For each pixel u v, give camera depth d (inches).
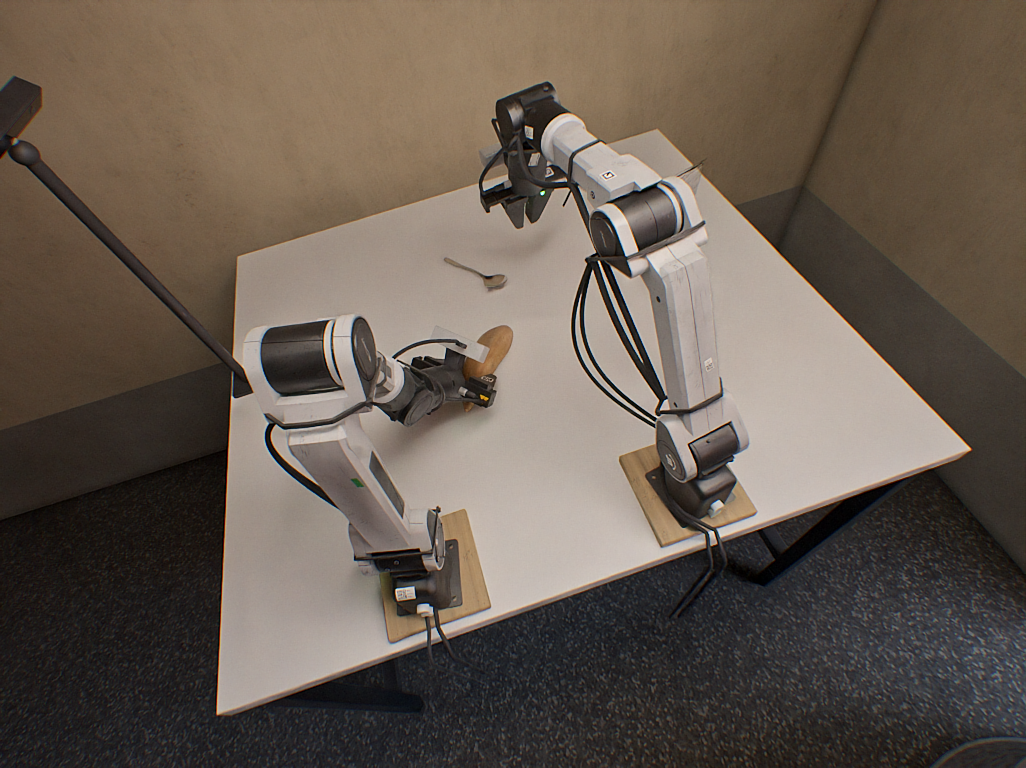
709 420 22.86
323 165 47.74
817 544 42.54
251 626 27.85
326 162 47.59
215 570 66.54
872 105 53.90
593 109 50.77
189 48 38.10
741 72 52.05
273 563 29.75
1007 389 49.24
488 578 27.52
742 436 23.44
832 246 65.38
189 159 44.13
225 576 29.71
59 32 35.42
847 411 30.10
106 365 58.99
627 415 32.04
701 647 53.80
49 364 56.72
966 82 44.52
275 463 33.74
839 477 27.94
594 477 29.98
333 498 18.58
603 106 50.81
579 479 30.04
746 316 35.17
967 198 47.42
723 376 32.68
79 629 64.58
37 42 35.51
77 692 60.20
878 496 33.63
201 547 68.72
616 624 56.20
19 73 36.54
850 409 30.14
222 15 37.12
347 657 26.24
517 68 45.70
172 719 57.07
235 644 27.42
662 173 45.69
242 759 53.89
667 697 51.71
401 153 48.90
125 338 56.79
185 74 39.29
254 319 42.23
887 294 59.40
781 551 50.13
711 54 49.67
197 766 54.11
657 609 56.48
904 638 51.73
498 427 32.88
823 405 30.53
